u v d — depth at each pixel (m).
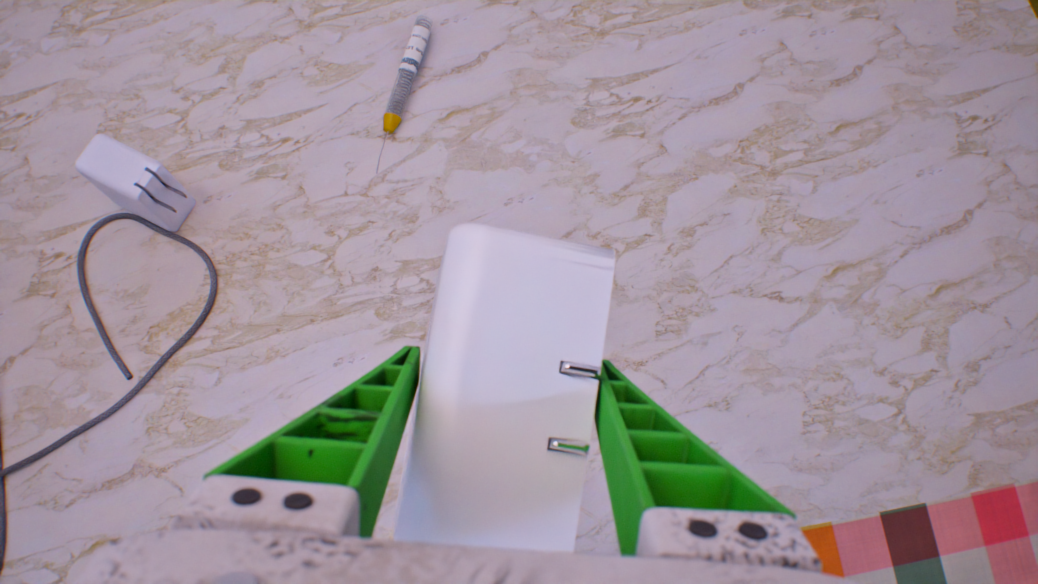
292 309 0.541
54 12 0.639
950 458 0.492
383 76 0.602
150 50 0.620
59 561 0.489
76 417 0.521
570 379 0.173
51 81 0.615
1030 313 0.522
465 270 0.174
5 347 0.539
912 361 0.514
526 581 0.090
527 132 0.581
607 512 0.490
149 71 0.613
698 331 0.526
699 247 0.547
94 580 0.086
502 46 0.608
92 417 0.520
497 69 0.601
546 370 0.172
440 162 0.575
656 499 0.133
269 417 0.517
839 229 0.548
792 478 0.492
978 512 0.480
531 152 0.576
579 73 0.597
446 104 0.592
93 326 0.542
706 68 0.595
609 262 0.179
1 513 0.495
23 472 0.509
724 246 0.546
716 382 0.515
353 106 0.594
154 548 0.092
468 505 0.165
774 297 0.533
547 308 0.175
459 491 0.165
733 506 0.131
